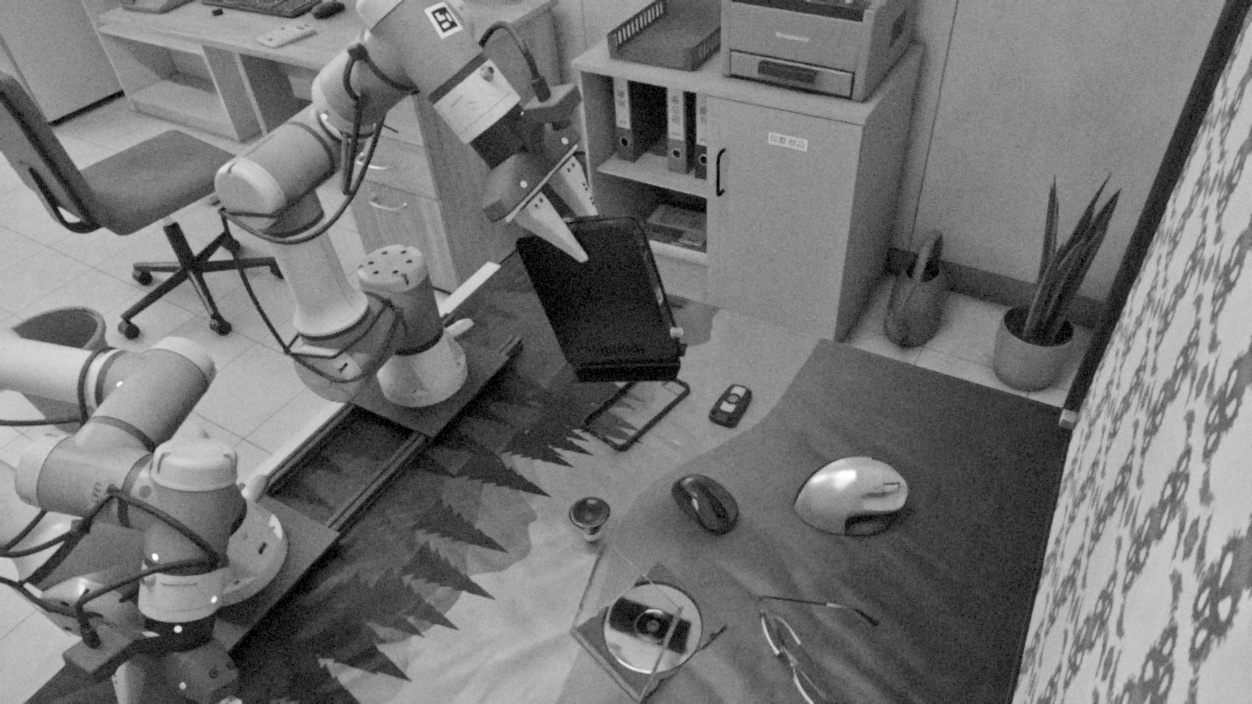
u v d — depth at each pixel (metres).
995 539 0.978
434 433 1.127
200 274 2.658
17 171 2.327
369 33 0.673
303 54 2.314
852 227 2.068
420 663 0.902
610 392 1.205
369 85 0.695
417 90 0.844
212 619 0.692
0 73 1.954
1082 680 0.550
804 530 1.004
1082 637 0.597
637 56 2.172
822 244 2.118
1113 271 2.240
